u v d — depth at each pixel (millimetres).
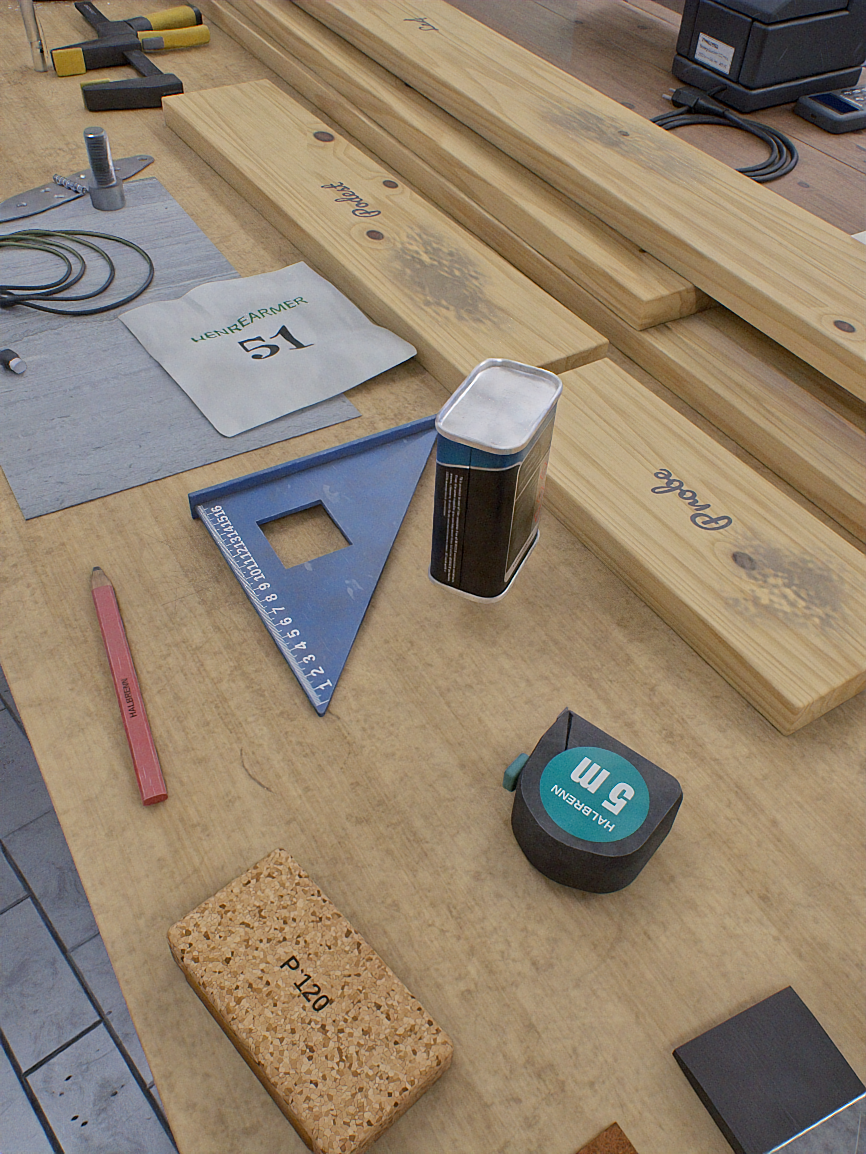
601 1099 405
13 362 725
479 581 539
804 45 1176
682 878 473
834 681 526
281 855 445
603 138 870
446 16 1078
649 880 472
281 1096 381
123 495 647
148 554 610
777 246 746
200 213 919
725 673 555
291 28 1113
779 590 571
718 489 632
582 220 822
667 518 611
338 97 1053
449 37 1034
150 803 489
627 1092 407
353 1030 394
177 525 629
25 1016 1192
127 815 485
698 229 760
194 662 553
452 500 509
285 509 627
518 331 752
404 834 483
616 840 440
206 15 1281
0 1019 1188
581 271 793
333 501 635
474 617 584
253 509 626
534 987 435
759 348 747
